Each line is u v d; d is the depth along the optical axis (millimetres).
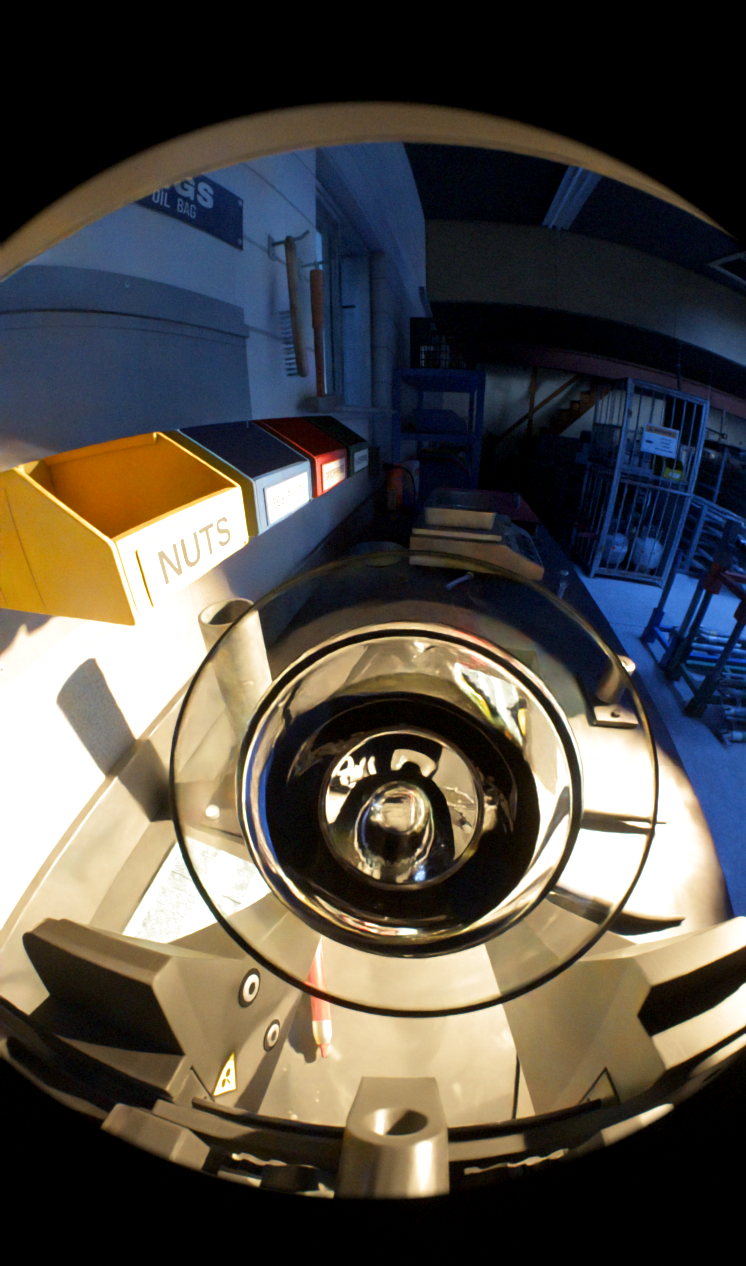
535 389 5610
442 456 2360
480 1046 203
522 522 1242
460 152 1033
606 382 2596
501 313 2862
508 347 4170
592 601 831
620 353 3471
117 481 216
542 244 2034
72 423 236
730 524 1381
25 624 232
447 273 2416
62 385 212
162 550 150
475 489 1777
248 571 590
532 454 6355
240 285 394
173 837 369
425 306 2449
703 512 2964
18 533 130
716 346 2042
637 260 1829
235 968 50
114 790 327
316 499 847
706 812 1192
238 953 55
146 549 141
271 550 660
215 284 346
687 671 1791
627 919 268
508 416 6561
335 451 370
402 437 1709
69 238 135
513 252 2157
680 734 1573
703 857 310
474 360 1523
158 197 185
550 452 4364
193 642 469
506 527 1037
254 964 56
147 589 146
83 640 297
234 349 429
